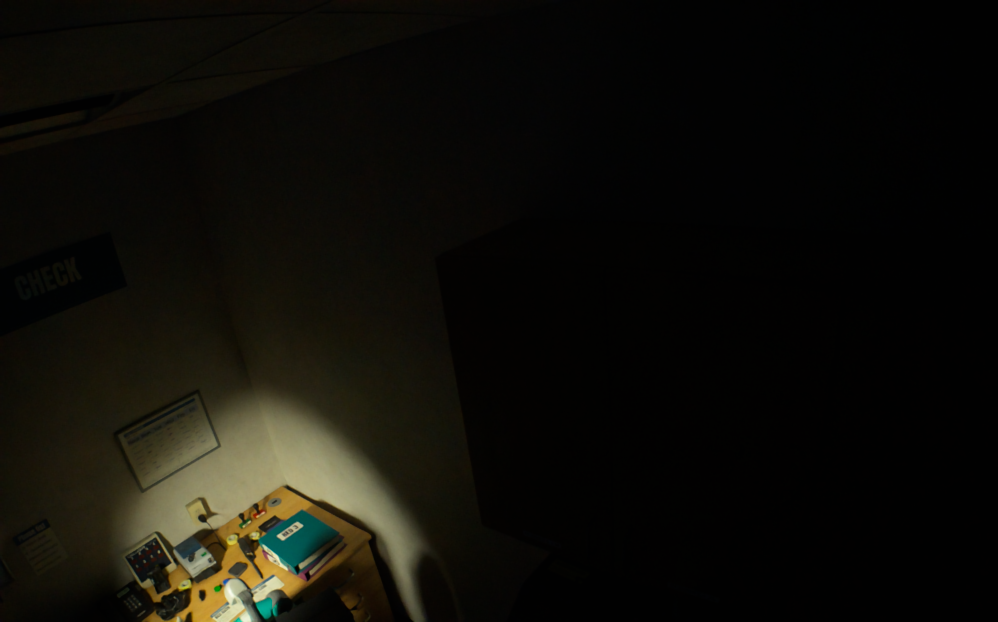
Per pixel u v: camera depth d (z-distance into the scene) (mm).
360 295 1872
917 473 699
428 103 1388
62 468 2001
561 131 1203
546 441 1144
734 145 991
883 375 688
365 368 2025
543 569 1627
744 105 949
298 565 2230
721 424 882
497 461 1265
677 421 933
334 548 2371
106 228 2049
